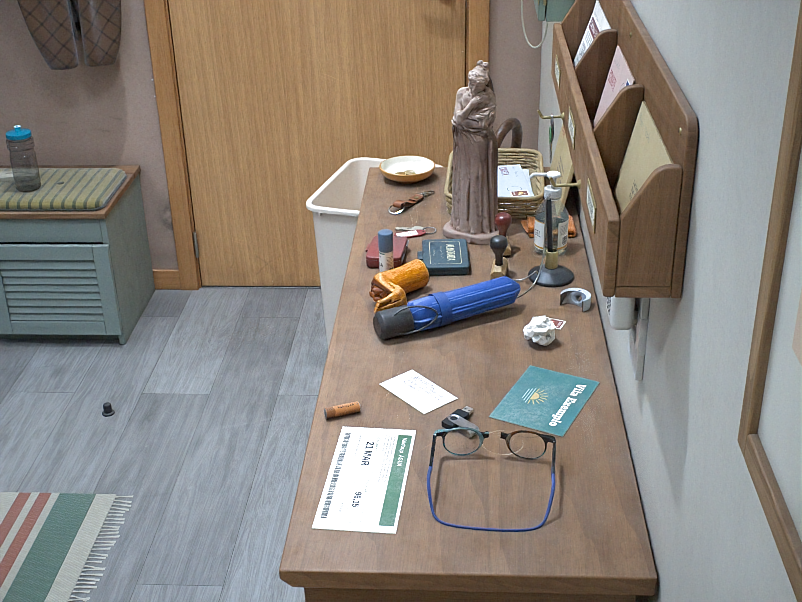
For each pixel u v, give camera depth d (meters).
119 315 3.238
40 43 3.108
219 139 3.370
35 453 2.807
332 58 3.232
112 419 2.937
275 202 3.457
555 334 1.672
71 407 2.994
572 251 1.931
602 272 1.094
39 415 2.963
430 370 1.588
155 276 3.589
